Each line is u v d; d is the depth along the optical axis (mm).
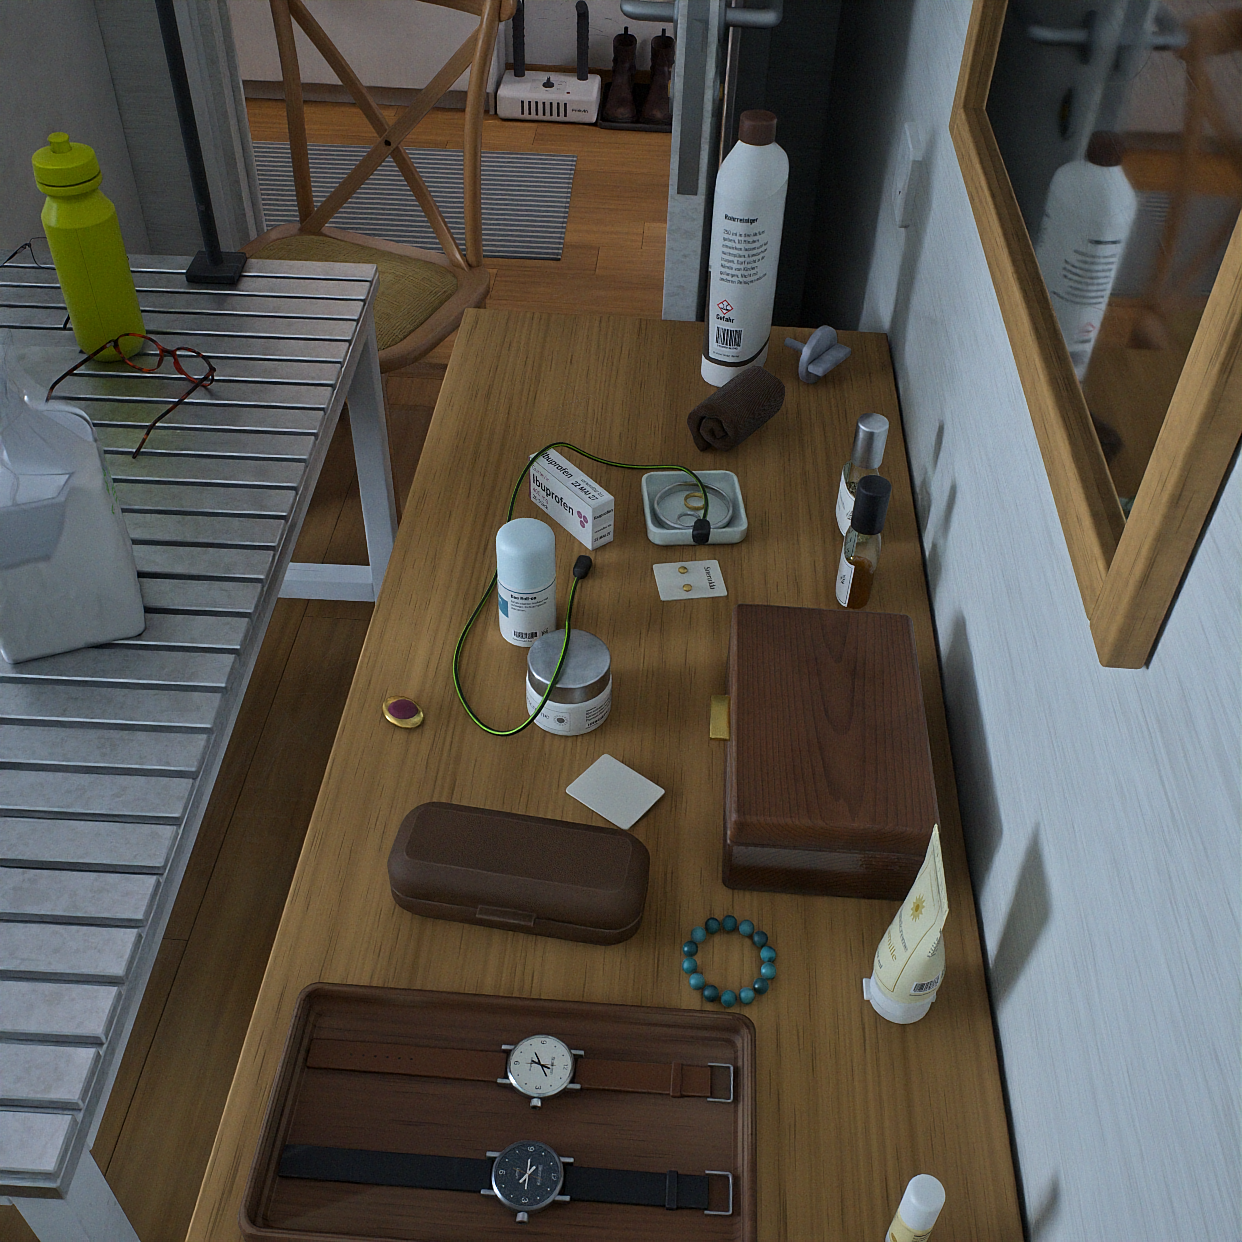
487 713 967
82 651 1123
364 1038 769
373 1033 771
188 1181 1505
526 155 3527
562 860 811
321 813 895
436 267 2148
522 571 964
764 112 1152
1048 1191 680
